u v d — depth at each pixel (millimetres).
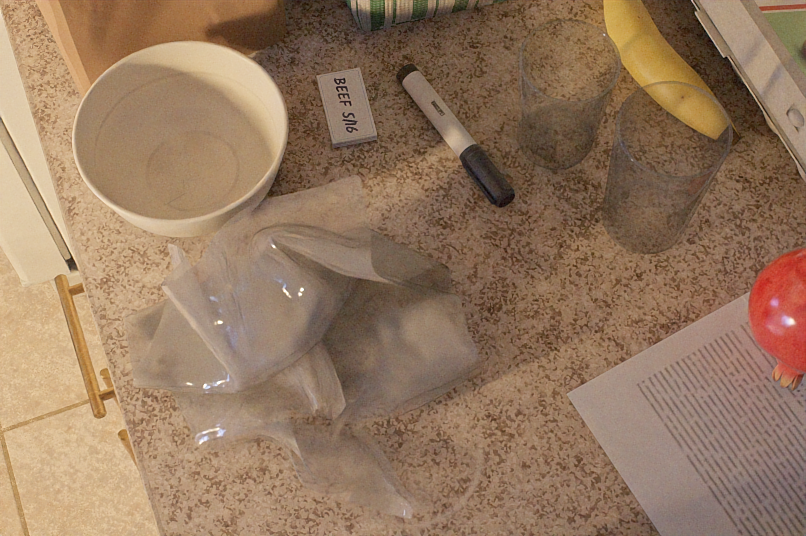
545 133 966
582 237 927
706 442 859
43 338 1883
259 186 869
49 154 957
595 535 831
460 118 972
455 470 850
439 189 945
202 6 933
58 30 888
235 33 965
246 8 951
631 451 856
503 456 854
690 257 920
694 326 896
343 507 839
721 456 854
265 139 937
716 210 937
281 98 900
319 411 868
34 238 1708
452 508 839
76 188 944
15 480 1789
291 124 969
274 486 845
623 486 845
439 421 865
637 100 980
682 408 869
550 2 1021
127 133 942
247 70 921
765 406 870
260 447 857
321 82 978
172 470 849
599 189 945
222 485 845
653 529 833
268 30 980
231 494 842
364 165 954
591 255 921
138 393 873
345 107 968
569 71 991
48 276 1805
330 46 1001
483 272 915
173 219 858
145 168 941
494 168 934
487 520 835
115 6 890
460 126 950
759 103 937
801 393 874
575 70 992
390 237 927
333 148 960
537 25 1011
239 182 935
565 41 1004
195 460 853
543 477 848
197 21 941
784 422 865
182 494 842
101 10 885
